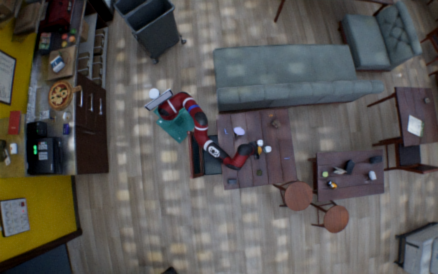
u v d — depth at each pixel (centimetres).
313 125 303.4
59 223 241.2
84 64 255.6
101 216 288.7
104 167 274.6
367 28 276.3
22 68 197.9
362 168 252.1
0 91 164.7
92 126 253.8
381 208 289.8
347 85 217.4
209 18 321.1
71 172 206.5
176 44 316.2
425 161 297.4
